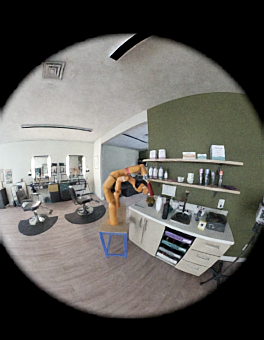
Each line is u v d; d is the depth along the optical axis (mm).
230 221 409
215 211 616
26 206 889
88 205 2681
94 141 3451
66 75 277
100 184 3223
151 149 1366
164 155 1059
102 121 1774
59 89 447
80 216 1924
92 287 292
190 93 591
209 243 344
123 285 400
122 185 3849
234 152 406
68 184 2753
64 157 2800
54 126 1357
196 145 806
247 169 269
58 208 2060
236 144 360
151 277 505
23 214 960
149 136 1361
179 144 990
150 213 944
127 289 338
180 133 946
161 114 1102
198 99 567
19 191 791
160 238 773
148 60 252
